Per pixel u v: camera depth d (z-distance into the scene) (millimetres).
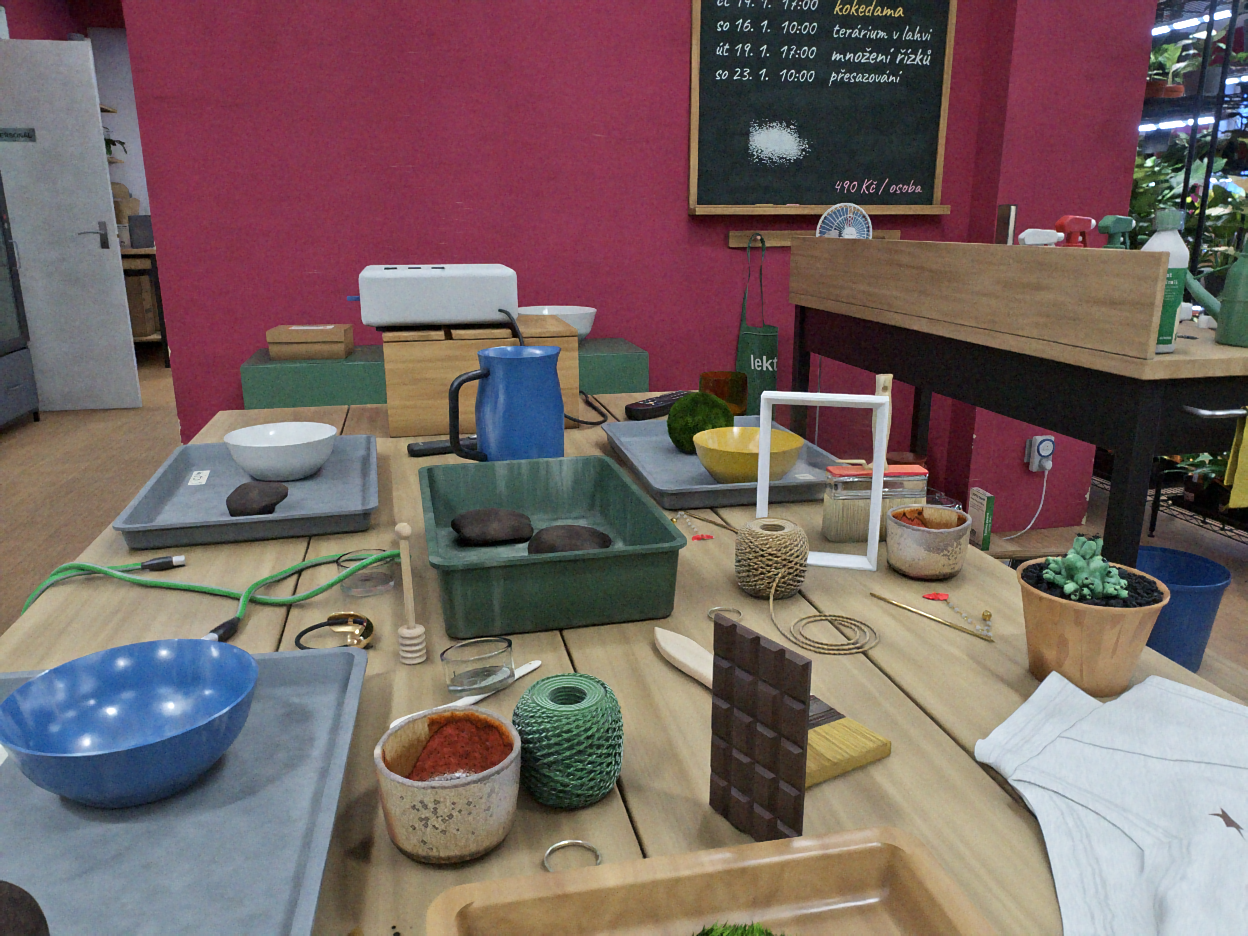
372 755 588
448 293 1430
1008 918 450
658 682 680
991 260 1767
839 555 908
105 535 999
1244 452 1428
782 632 758
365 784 558
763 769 491
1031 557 2246
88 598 833
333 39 2581
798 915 440
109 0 7386
